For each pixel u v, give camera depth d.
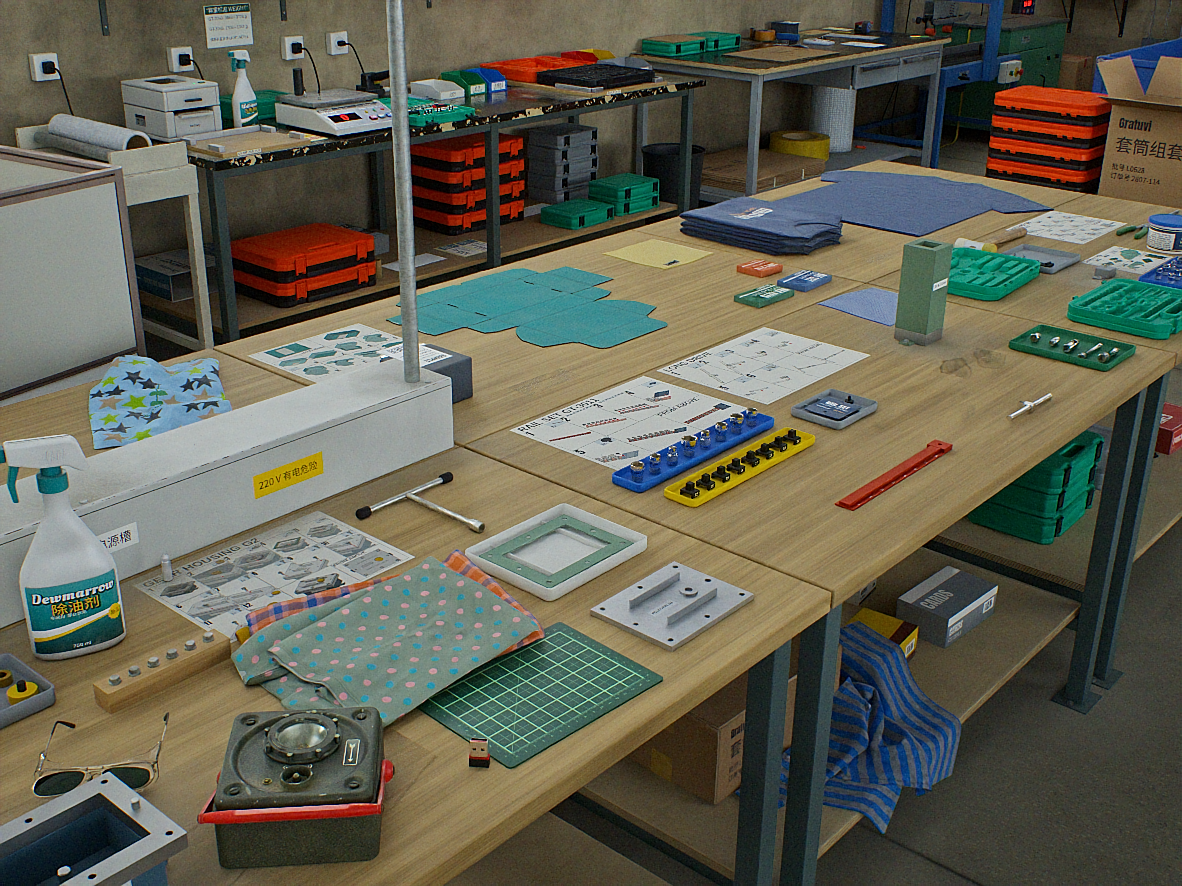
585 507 1.945
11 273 2.478
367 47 5.487
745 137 7.702
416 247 5.454
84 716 1.453
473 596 1.622
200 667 1.534
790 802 1.955
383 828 1.291
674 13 6.916
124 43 4.684
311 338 2.619
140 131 4.489
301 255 4.667
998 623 2.784
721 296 2.916
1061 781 2.650
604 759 1.417
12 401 2.541
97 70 4.636
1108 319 2.730
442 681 1.486
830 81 7.061
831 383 2.430
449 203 5.583
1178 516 3.274
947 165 8.218
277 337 2.624
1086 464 3.161
